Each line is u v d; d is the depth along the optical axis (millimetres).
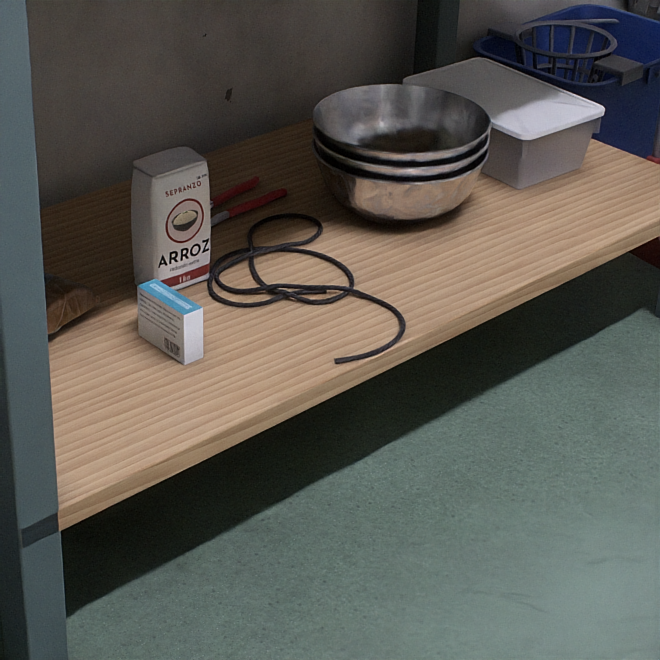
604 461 2072
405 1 2595
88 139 2237
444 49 2572
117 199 2206
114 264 2039
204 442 1703
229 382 1800
